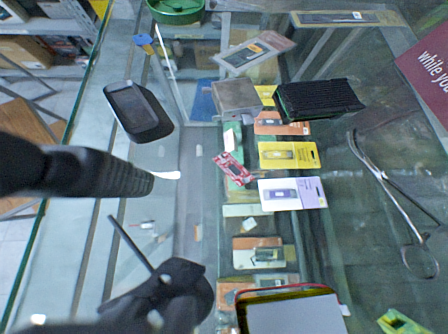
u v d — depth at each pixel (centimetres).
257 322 13.4
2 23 90.8
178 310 7.9
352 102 19.7
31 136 68.2
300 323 13.5
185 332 6.6
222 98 18.3
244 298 14.4
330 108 18.9
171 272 11.2
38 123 70.4
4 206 78.3
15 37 103.8
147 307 9.4
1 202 78.8
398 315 13.9
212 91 20.0
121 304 8.3
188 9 27.4
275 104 21.6
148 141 18.3
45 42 120.8
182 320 7.3
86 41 115.8
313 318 13.6
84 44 118.1
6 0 83.0
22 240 95.2
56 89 132.3
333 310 13.9
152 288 10.8
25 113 71.8
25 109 72.5
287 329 13.3
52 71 123.7
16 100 73.9
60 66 125.7
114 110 17.3
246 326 13.3
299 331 13.3
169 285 10.9
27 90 130.9
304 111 18.6
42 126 70.3
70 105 127.7
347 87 20.1
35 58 114.1
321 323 13.5
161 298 10.6
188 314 7.7
